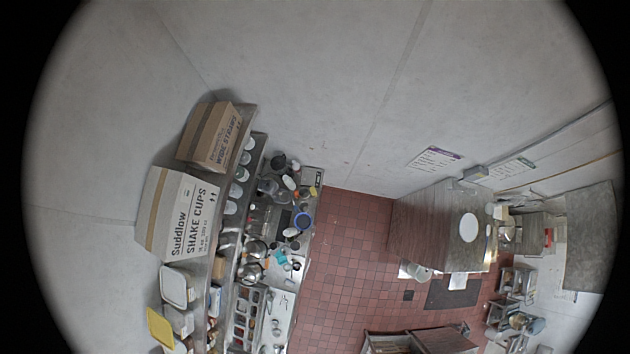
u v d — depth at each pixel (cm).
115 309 24.6
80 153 17.8
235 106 84.7
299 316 213.2
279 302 142.3
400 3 26.4
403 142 95.3
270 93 77.0
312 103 80.4
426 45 36.1
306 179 171.1
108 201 30.7
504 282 190.1
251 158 112.5
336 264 235.9
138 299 38.7
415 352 153.9
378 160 129.4
